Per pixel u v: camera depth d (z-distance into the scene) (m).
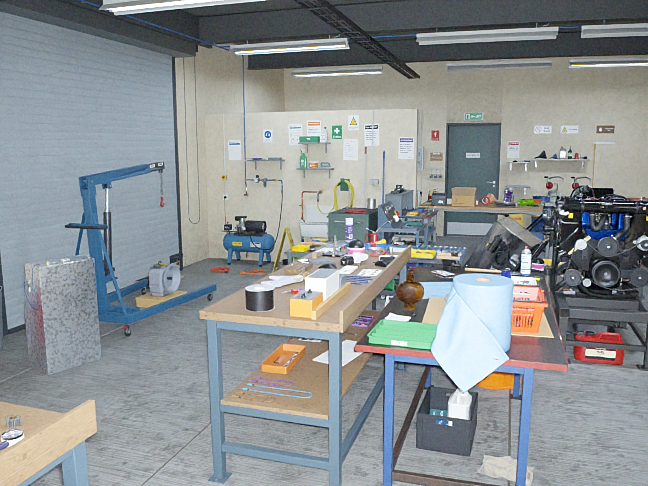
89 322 4.528
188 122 8.258
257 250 8.370
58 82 5.703
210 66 8.777
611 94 9.879
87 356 4.540
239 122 8.528
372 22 6.833
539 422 3.529
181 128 8.089
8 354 4.722
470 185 10.995
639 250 4.588
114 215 6.656
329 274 2.924
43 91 5.526
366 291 2.967
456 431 3.140
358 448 3.245
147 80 7.127
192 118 8.357
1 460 1.327
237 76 9.659
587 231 4.679
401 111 7.785
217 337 2.810
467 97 10.625
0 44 5.003
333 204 8.278
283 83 11.615
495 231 6.476
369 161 8.024
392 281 4.613
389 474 2.692
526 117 10.365
